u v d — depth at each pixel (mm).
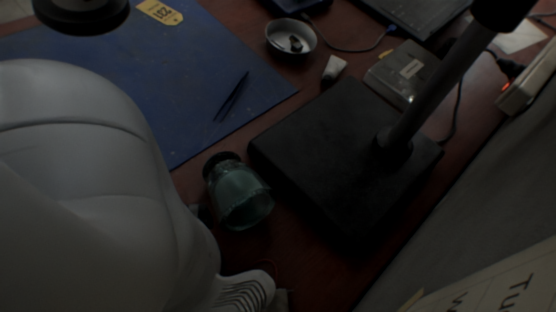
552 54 697
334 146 577
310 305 466
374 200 536
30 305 84
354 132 602
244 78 647
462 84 796
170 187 197
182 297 225
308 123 591
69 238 83
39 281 81
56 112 115
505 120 758
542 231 186
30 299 82
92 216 104
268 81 668
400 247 568
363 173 559
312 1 791
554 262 141
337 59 748
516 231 215
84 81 128
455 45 436
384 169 573
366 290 512
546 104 486
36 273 80
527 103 600
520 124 538
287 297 438
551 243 155
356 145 588
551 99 484
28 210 75
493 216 279
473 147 694
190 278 212
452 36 896
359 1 866
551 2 1129
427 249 386
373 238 540
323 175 541
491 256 217
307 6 781
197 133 571
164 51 654
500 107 653
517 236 208
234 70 665
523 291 143
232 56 684
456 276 241
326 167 550
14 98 113
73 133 115
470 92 787
